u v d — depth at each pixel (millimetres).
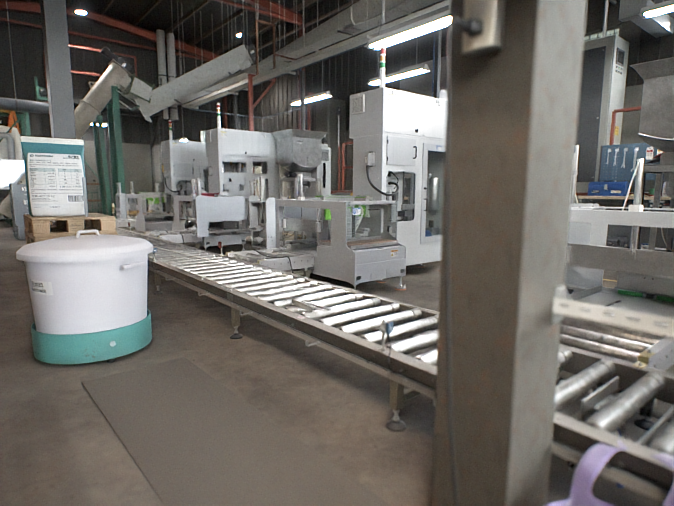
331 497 1314
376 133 4241
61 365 2303
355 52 10635
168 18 13380
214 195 6758
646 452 1059
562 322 2146
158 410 1827
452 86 1051
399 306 2409
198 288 3194
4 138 10752
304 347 2580
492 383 1037
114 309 2318
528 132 920
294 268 3976
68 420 1755
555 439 1255
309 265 4079
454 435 1136
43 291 2212
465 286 1072
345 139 11061
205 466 1459
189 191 9065
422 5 6841
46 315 2239
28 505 1283
